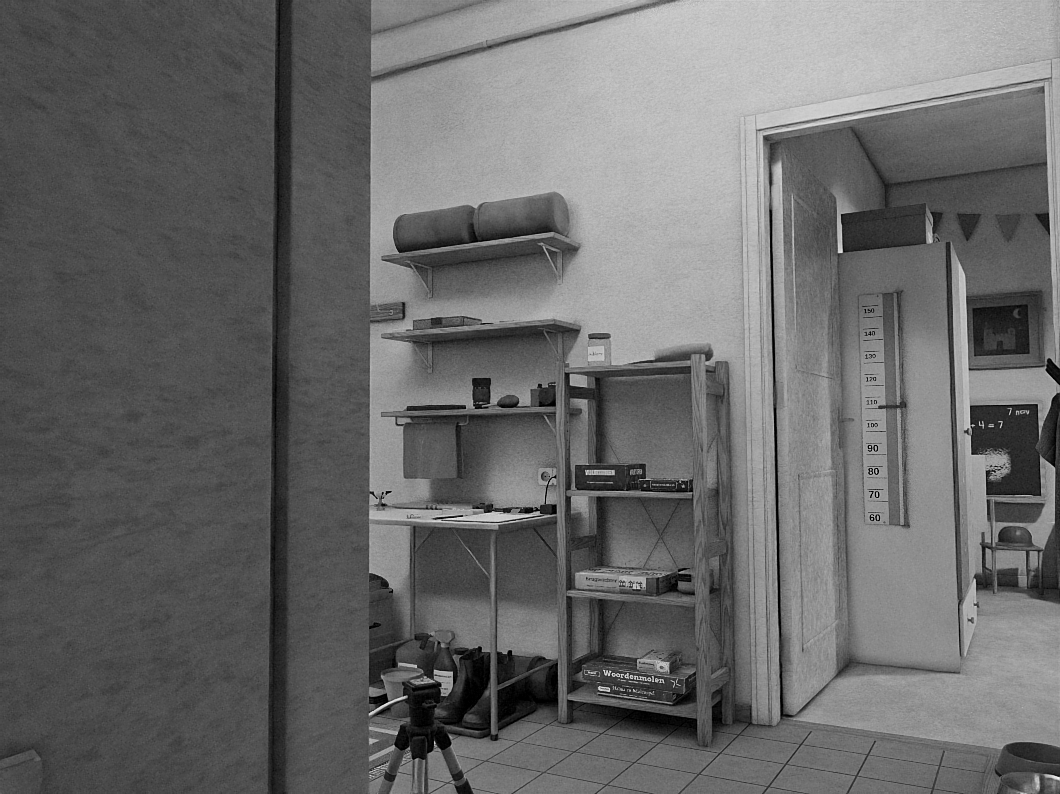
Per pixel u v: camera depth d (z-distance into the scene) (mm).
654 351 3198
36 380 332
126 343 368
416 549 3698
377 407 3925
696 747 2816
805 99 3073
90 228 354
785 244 3230
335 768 527
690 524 3204
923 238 3939
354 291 557
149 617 374
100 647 353
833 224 3902
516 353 3591
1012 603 5299
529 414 3482
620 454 3349
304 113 523
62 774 336
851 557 3926
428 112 3863
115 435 362
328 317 535
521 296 3592
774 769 2621
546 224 3349
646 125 3359
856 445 3938
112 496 360
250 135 438
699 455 2874
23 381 327
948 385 3769
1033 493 5876
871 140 5492
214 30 418
